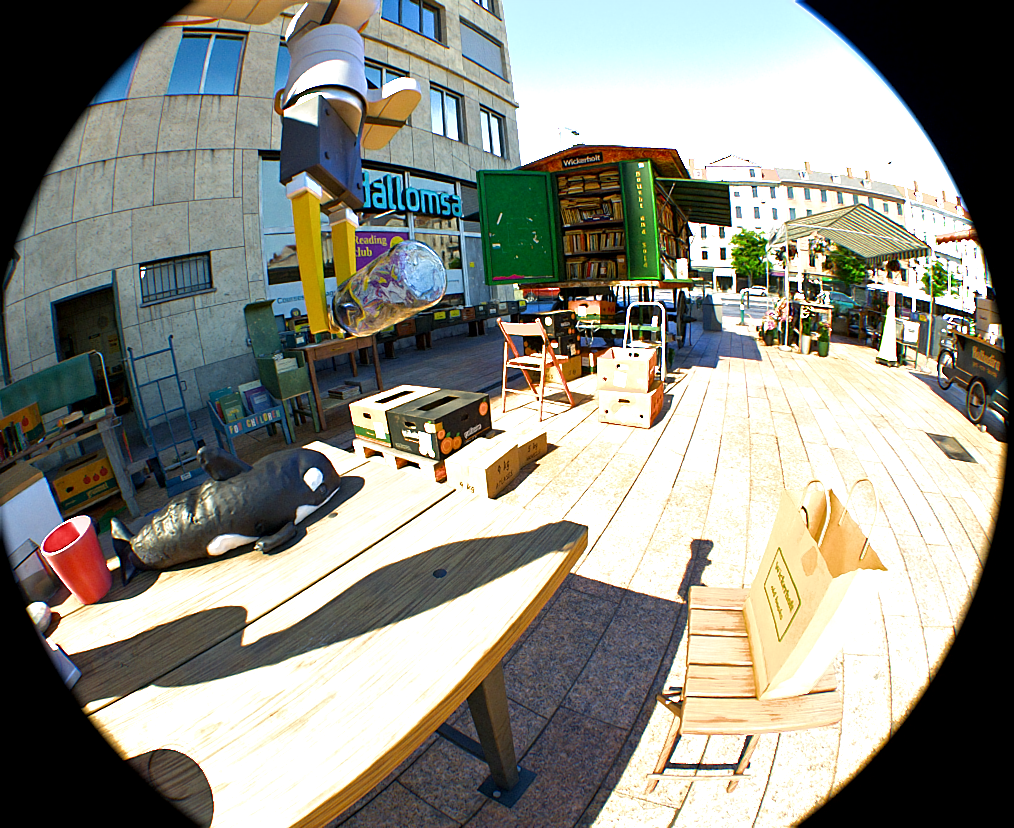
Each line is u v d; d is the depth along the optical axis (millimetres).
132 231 3118
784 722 320
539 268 4058
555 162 3690
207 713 183
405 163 7020
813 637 329
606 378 3065
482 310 8583
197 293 4225
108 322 5173
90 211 2418
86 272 2653
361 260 6938
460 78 7692
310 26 200
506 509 505
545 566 389
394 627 314
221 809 100
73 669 136
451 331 9085
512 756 534
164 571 352
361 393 3636
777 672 353
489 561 405
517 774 589
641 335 4149
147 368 3762
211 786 117
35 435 1099
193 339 4328
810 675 344
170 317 3955
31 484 540
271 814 115
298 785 147
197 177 3719
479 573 386
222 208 4236
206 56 2888
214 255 4341
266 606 327
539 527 459
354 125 238
